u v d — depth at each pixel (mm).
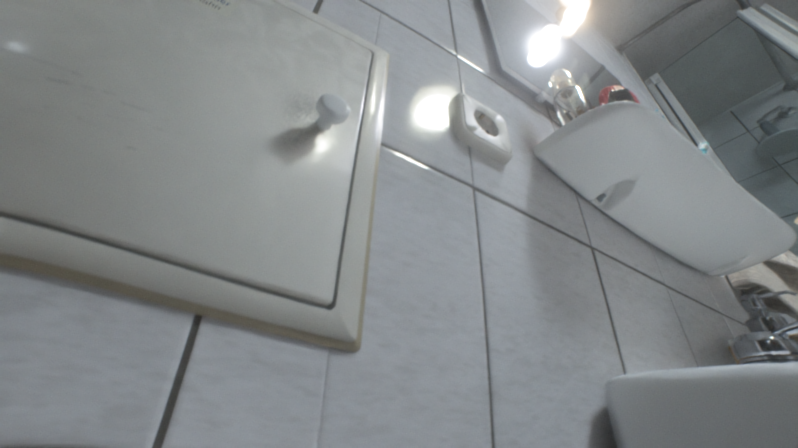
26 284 149
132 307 166
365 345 222
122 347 156
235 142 237
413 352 237
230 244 203
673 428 229
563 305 348
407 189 310
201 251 192
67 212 165
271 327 196
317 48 335
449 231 312
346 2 422
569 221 439
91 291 160
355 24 405
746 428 201
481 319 282
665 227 505
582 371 316
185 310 178
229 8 299
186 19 267
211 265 191
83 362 146
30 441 129
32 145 170
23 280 149
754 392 202
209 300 184
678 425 227
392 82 381
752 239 553
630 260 486
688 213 490
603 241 466
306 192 248
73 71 200
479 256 319
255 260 206
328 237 239
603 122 408
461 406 235
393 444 200
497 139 412
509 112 502
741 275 678
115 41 225
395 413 210
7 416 129
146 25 244
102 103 200
